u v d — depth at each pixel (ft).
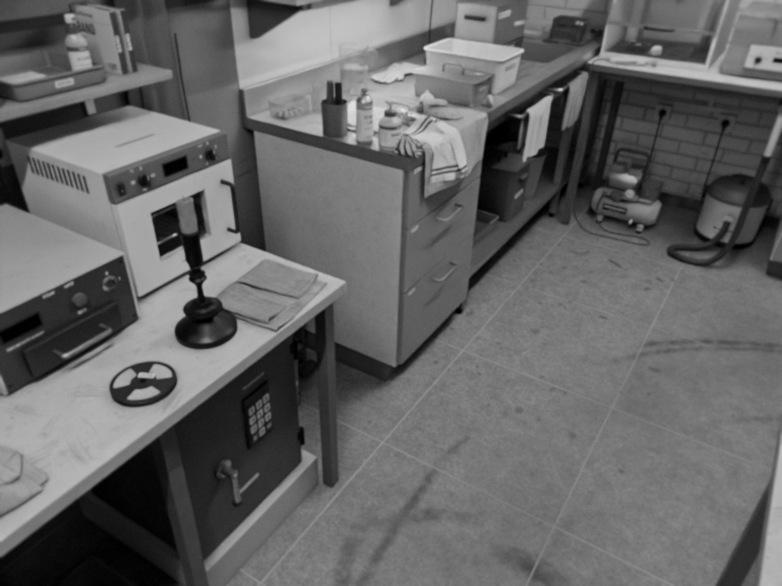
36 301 3.821
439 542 5.932
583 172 12.744
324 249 7.228
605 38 10.083
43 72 4.787
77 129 4.880
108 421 3.727
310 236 7.252
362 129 6.221
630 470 6.729
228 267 5.213
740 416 7.468
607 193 11.216
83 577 5.326
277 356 5.219
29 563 5.676
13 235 4.411
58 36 5.008
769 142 9.113
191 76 6.196
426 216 6.793
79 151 4.508
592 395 7.692
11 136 4.939
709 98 11.196
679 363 8.258
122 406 3.833
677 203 12.262
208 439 4.781
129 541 5.729
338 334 7.795
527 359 8.237
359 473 6.587
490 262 10.318
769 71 9.108
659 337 8.721
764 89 8.886
